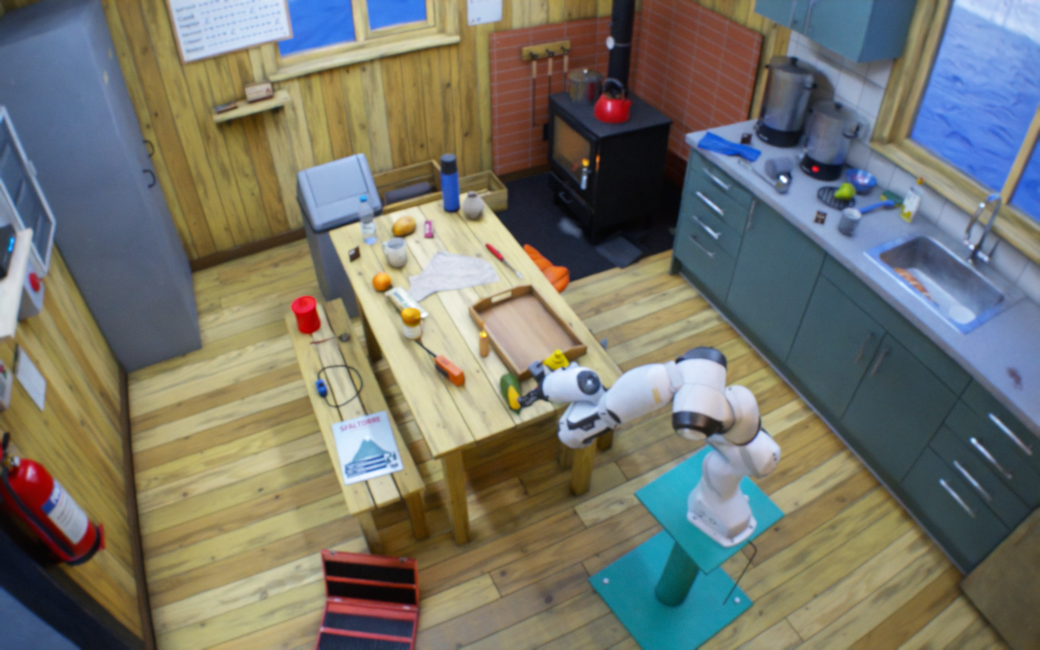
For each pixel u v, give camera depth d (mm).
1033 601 1951
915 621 2250
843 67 2831
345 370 2676
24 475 1470
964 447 2190
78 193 2570
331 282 3325
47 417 2031
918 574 2397
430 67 3752
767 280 3023
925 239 2590
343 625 2318
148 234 2854
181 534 2582
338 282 3347
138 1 2787
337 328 2855
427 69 3752
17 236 1684
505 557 2549
